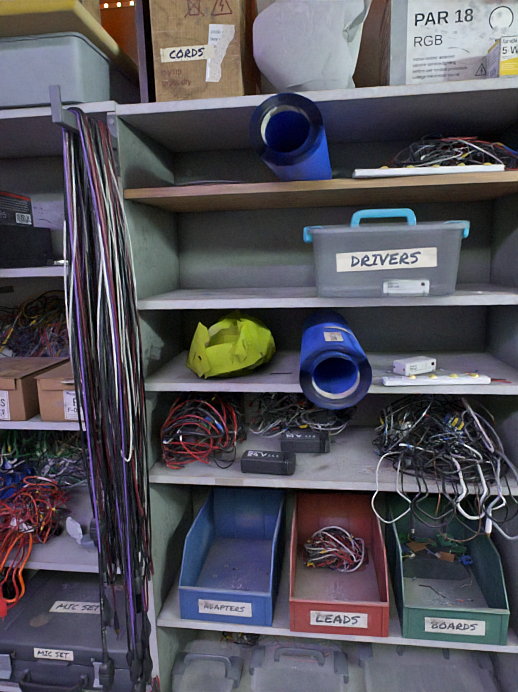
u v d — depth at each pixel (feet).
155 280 3.714
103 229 2.662
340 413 3.945
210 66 2.999
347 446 3.889
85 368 2.784
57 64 2.938
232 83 3.000
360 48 3.842
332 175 4.008
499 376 3.252
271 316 4.293
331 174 3.915
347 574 4.139
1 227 3.319
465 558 4.048
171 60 3.022
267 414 4.025
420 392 3.118
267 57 2.850
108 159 2.817
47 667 3.947
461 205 3.923
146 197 3.112
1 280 4.560
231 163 4.094
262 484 3.379
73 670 3.919
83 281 2.790
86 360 2.818
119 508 2.939
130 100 3.690
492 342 3.933
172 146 3.913
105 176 2.758
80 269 2.797
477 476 3.206
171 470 3.542
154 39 3.014
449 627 3.396
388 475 3.368
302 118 2.627
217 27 2.955
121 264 2.882
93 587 4.589
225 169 4.109
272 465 3.392
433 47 2.950
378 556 3.926
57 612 4.277
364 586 3.985
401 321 4.155
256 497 4.599
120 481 2.902
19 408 3.529
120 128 3.087
